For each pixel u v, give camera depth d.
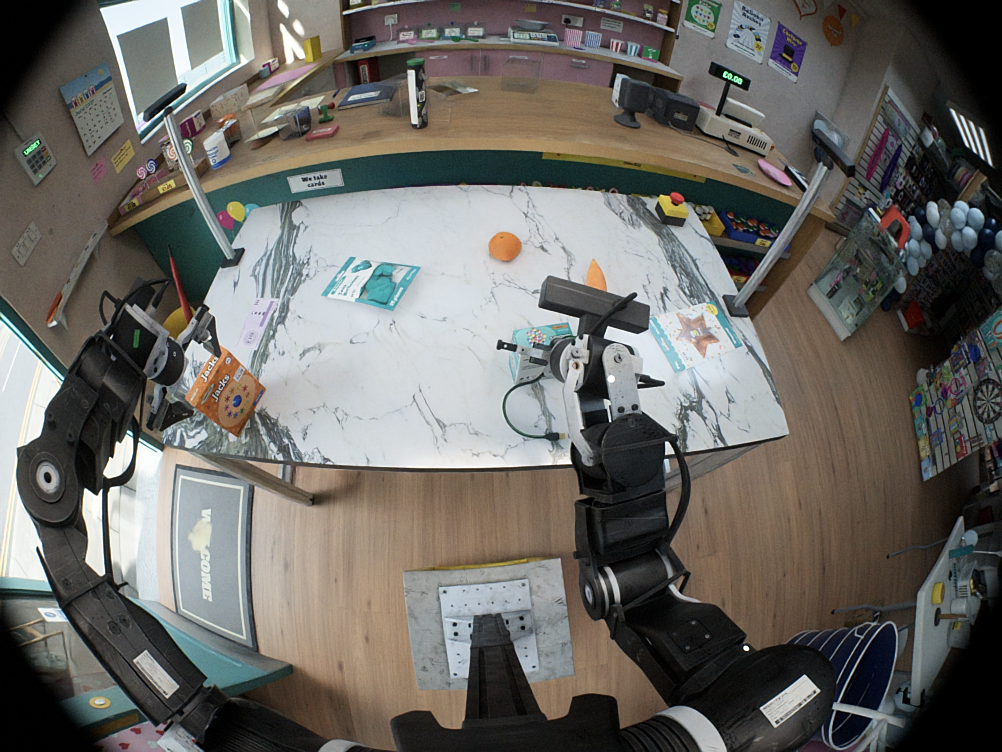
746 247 1.136
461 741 0.115
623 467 0.284
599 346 0.321
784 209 1.089
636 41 1.776
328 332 0.665
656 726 0.100
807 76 1.437
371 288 0.695
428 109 0.919
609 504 0.301
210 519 1.107
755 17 1.142
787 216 1.118
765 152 0.992
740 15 1.204
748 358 0.680
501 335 0.676
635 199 0.930
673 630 0.187
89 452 0.114
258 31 1.248
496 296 0.721
